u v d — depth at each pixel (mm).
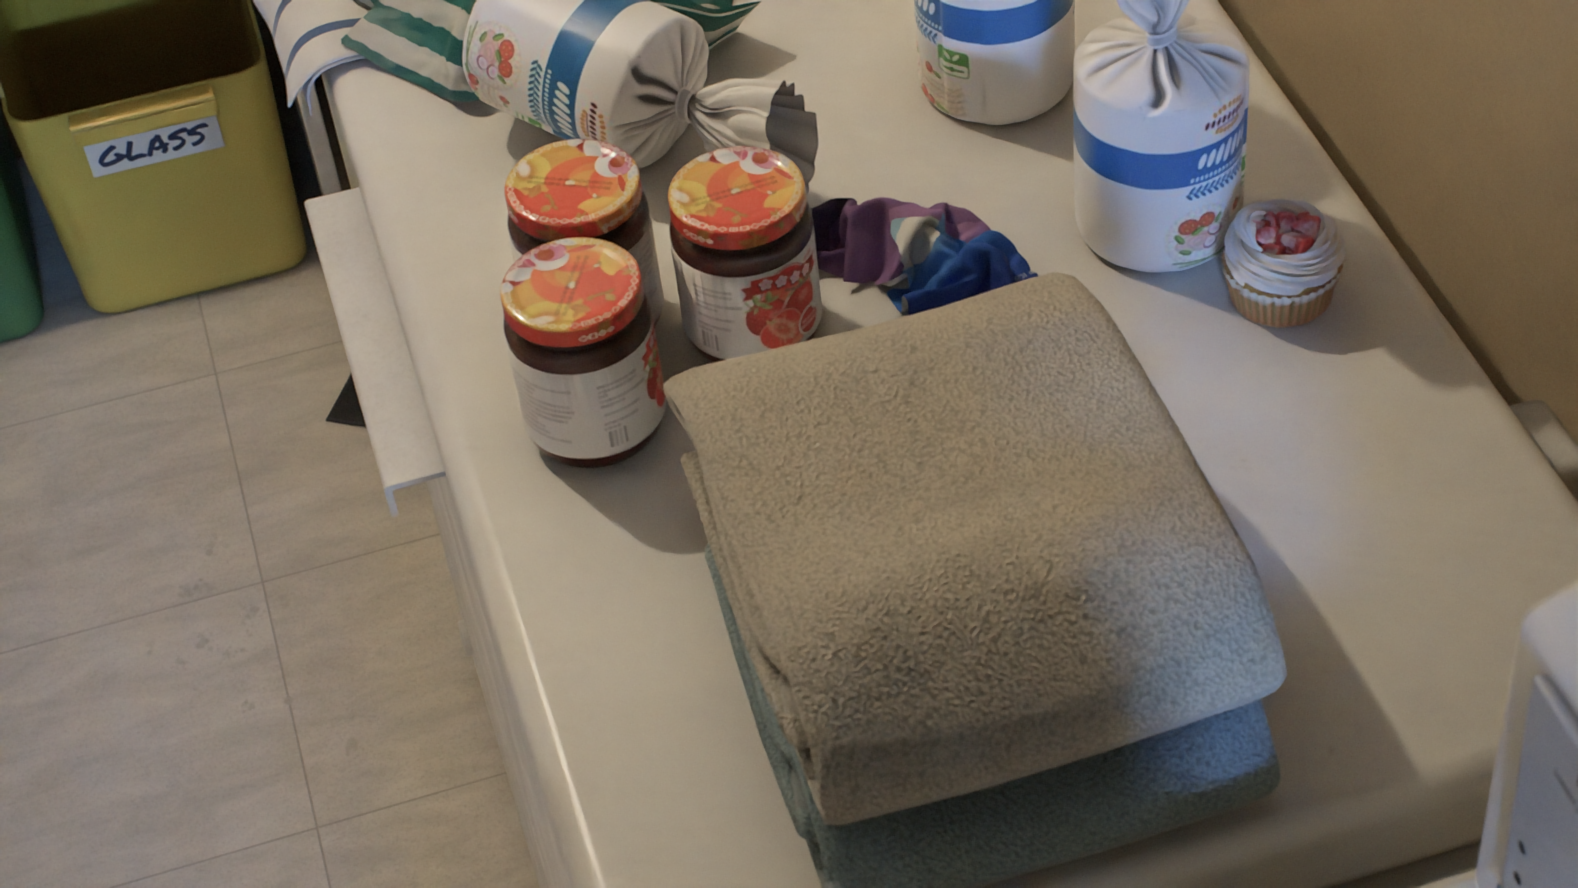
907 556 1221
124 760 2462
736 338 1490
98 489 2708
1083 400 1303
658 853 1289
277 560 2623
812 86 1693
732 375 1341
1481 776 1294
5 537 2670
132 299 2880
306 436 2740
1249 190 1595
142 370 2826
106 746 2475
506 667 1394
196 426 2762
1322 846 1285
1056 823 1240
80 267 2840
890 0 1750
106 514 2683
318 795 2418
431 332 1559
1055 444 1285
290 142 3077
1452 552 1387
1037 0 1590
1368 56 1728
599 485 1463
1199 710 1211
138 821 2412
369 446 2724
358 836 2383
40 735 2490
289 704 2493
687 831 1297
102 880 2370
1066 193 1605
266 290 2902
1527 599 1362
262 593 2594
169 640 2560
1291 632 1357
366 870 2356
